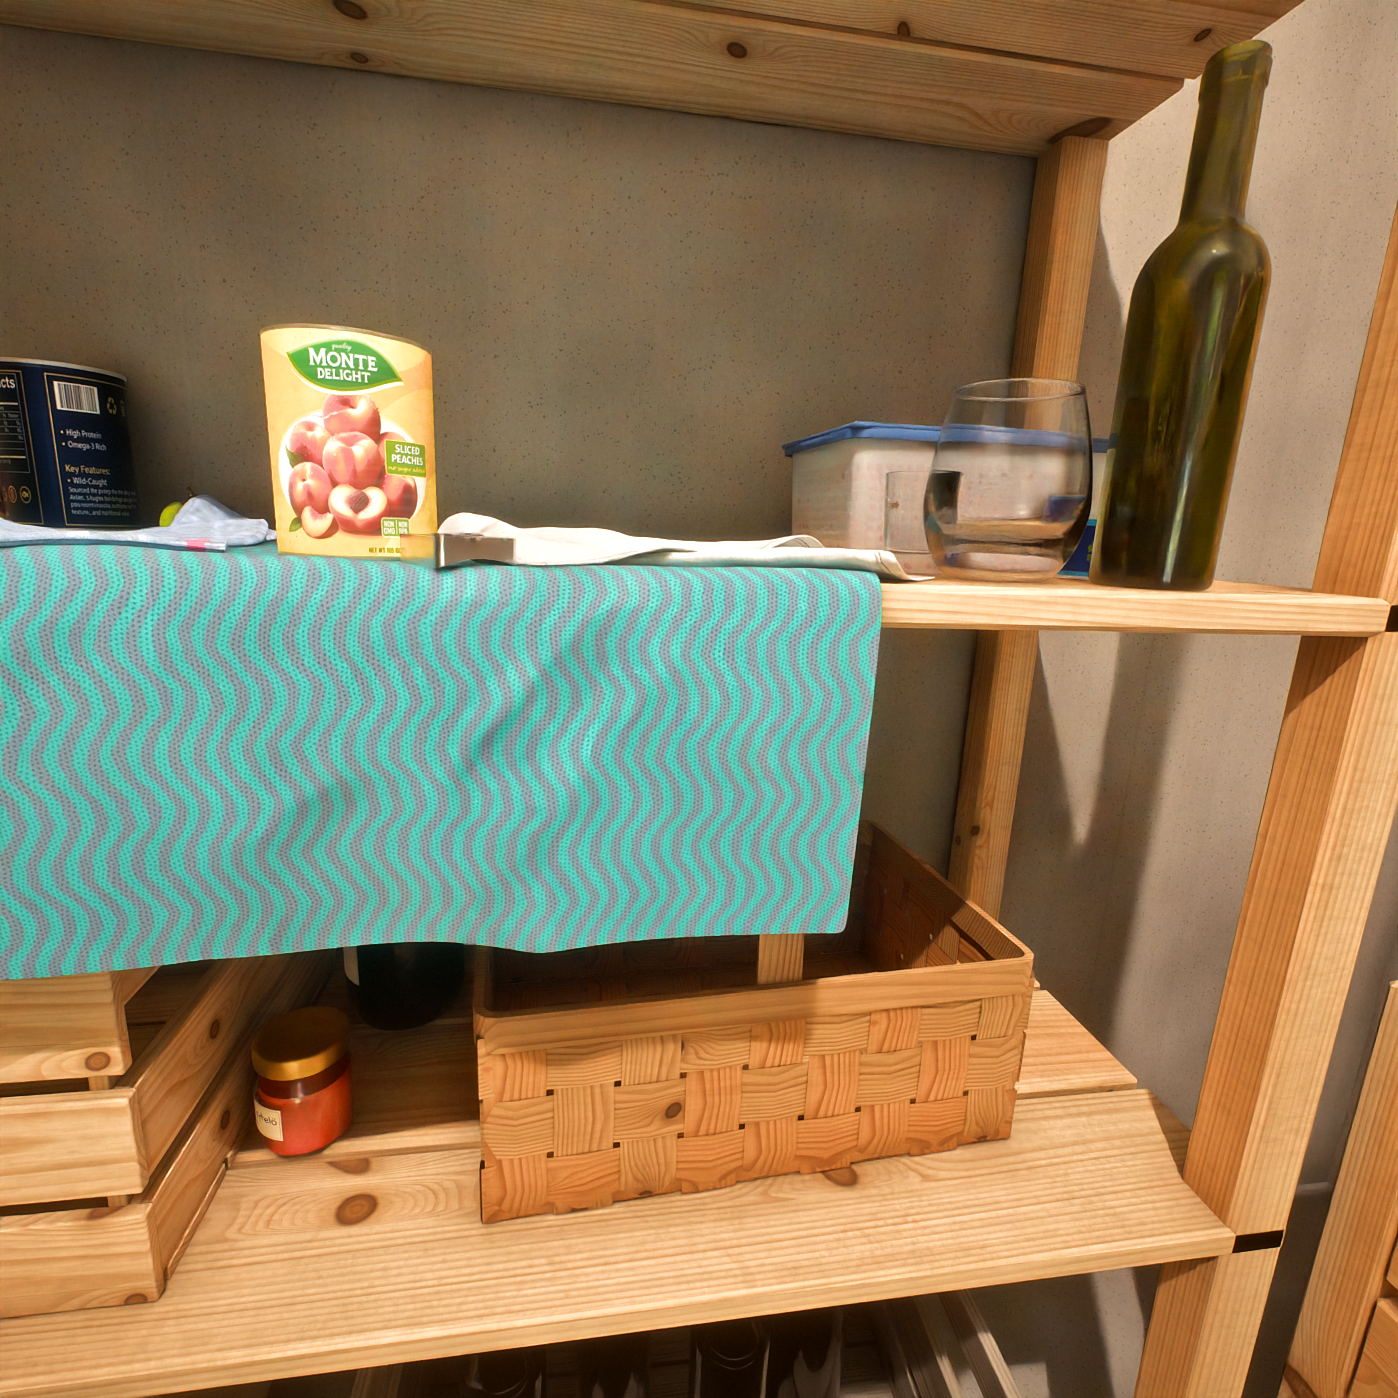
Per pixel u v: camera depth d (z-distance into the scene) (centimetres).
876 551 35.0
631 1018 45.3
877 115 63.1
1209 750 87.4
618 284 66.6
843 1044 49.6
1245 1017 47.4
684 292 67.6
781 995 47.3
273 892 33.3
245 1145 52.1
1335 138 73.6
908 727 80.8
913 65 56.3
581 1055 45.3
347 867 33.6
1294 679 44.3
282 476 34.7
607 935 35.8
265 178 60.9
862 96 60.5
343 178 61.7
